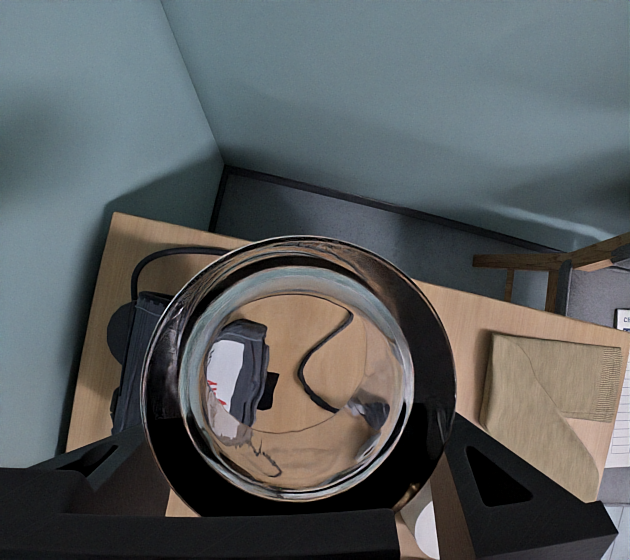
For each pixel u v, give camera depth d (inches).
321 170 40.14
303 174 42.66
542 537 3.24
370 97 24.28
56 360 17.01
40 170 13.08
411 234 48.75
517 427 18.76
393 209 47.28
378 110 25.68
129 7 15.82
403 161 33.13
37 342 15.18
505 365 18.55
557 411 18.85
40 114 12.26
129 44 16.84
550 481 3.68
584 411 19.08
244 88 26.48
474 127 24.68
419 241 48.79
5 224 11.88
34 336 14.88
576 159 24.81
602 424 19.31
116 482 3.49
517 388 18.65
